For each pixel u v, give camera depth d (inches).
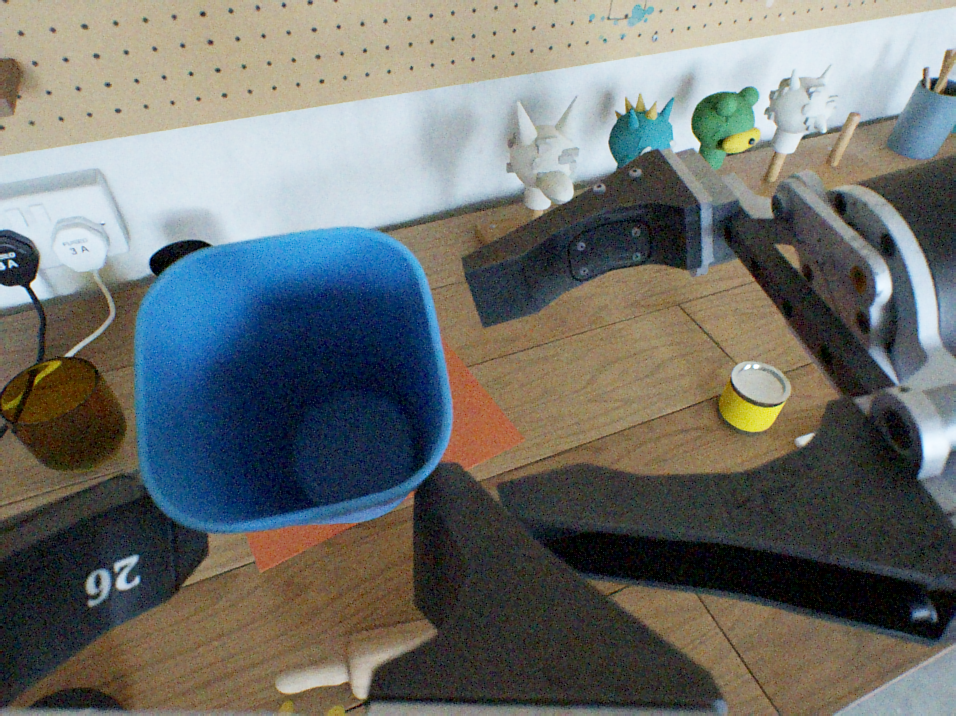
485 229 31.62
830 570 5.04
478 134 31.92
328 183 30.46
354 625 18.41
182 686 17.18
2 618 3.97
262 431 7.66
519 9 27.36
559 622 3.36
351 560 19.83
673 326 27.80
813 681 17.54
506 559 4.02
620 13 29.41
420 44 26.69
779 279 6.74
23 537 4.23
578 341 27.03
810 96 30.94
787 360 26.43
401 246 5.49
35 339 26.54
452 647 3.14
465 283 29.68
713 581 5.23
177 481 5.13
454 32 26.92
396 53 26.54
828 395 25.08
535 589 3.68
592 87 32.71
